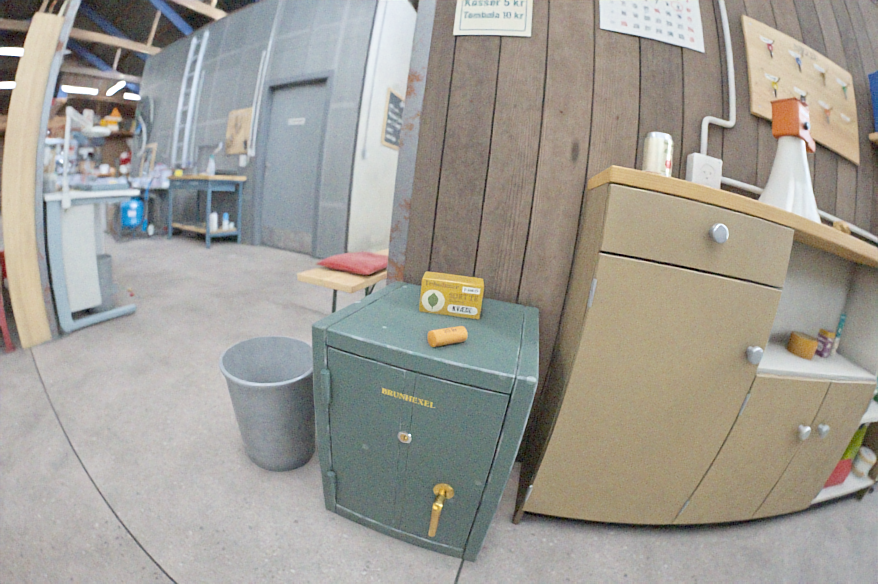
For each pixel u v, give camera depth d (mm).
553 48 689
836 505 337
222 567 415
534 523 681
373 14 2860
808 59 405
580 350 548
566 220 762
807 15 359
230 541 490
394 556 564
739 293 436
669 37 580
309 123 3395
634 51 626
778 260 398
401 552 578
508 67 735
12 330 758
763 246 407
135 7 4026
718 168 578
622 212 489
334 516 652
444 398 503
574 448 579
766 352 522
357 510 631
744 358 444
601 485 573
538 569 536
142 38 5185
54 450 431
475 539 543
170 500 526
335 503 652
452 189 835
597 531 632
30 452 354
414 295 801
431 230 869
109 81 6663
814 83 417
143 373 981
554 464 598
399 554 572
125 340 1155
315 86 3298
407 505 578
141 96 4076
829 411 357
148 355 1111
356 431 575
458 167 820
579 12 646
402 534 602
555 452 593
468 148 804
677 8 548
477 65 756
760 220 403
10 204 608
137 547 351
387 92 3576
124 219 3196
